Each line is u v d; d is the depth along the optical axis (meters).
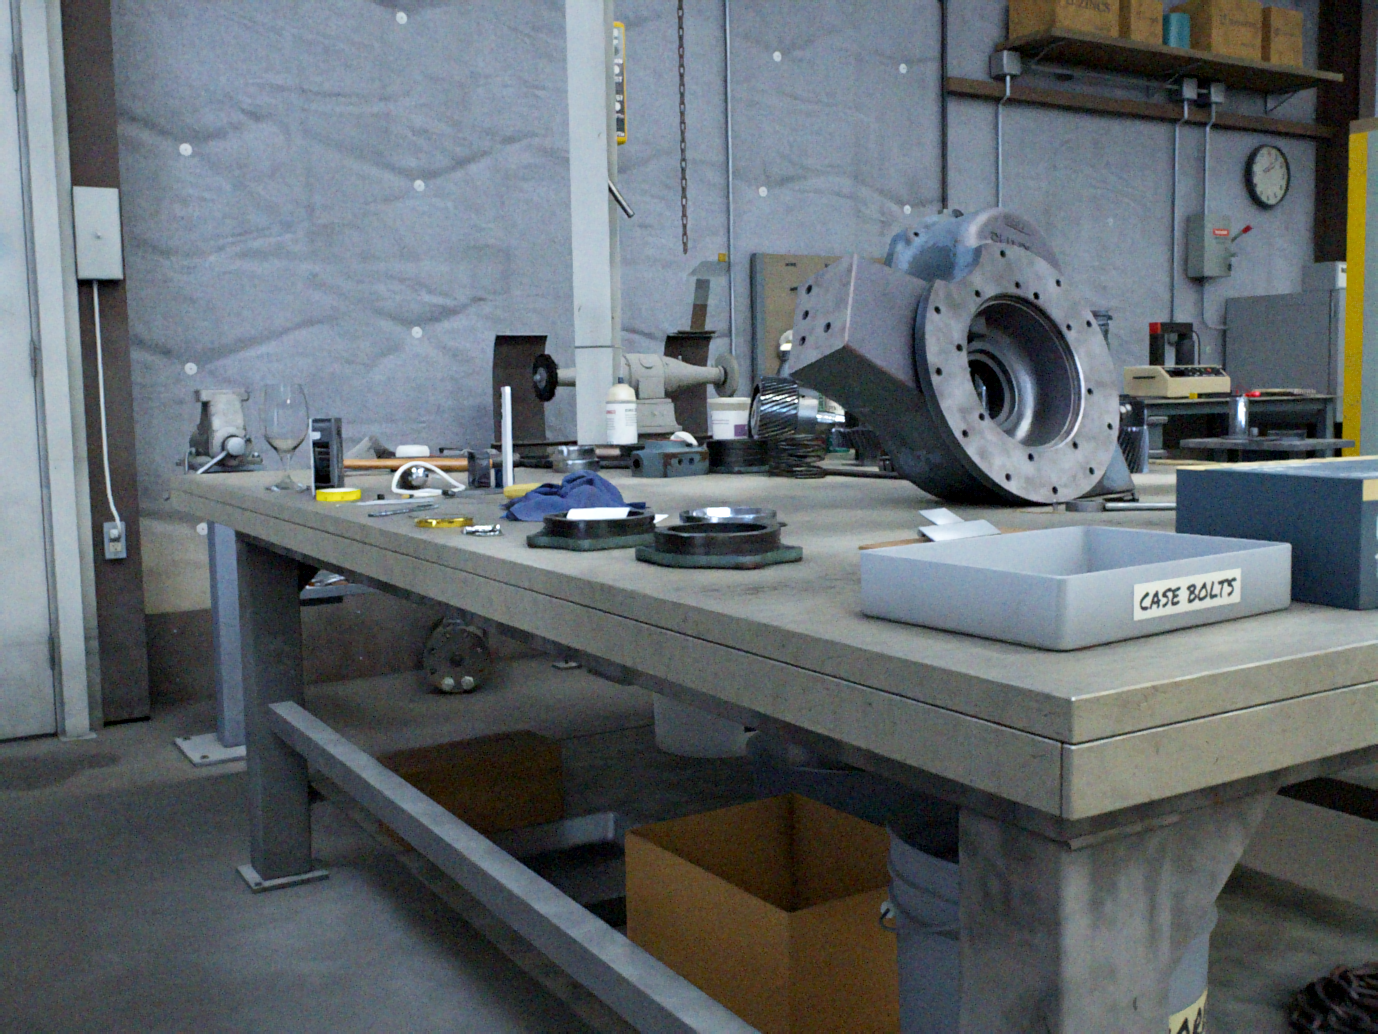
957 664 0.775
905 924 1.244
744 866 1.908
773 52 5.470
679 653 1.029
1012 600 0.828
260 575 2.680
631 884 1.794
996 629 0.840
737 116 5.372
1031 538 1.040
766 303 5.445
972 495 1.794
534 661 4.939
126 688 4.111
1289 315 6.568
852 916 1.552
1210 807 0.935
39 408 3.890
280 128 4.472
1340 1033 1.572
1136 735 0.717
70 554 3.911
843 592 1.050
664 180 5.221
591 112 3.068
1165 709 0.727
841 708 0.858
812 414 2.851
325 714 4.187
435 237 4.769
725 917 1.608
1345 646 0.807
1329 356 6.411
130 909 2.624
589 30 3.052
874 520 1.594
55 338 3.853
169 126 4.299
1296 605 0.951
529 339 4.633
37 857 2.932
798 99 5.519
